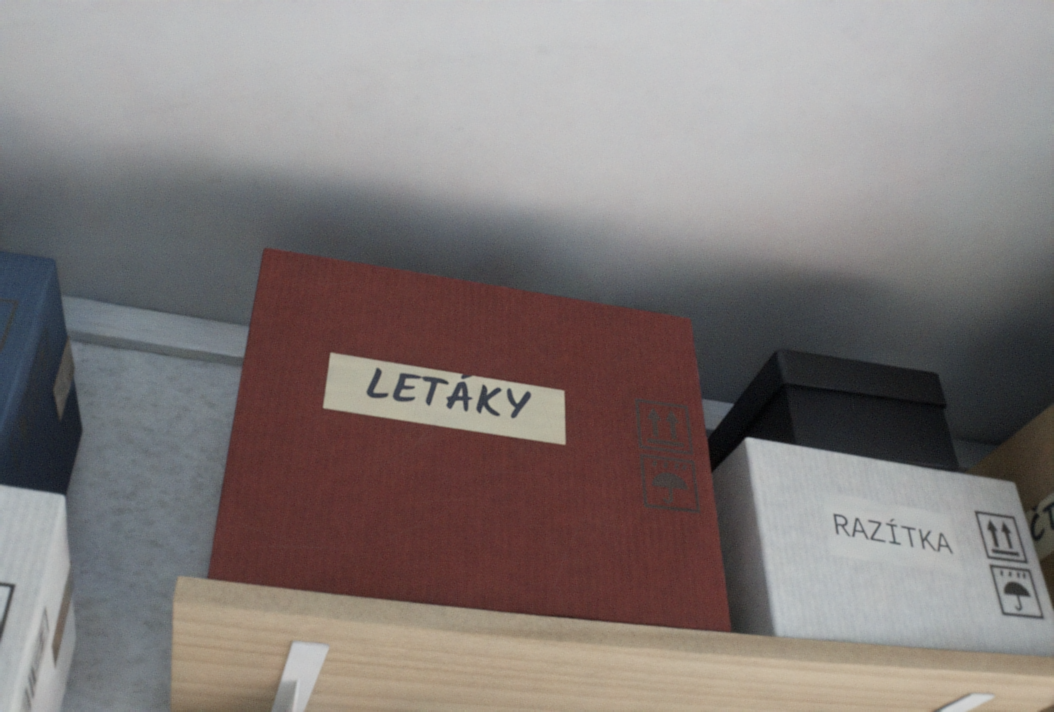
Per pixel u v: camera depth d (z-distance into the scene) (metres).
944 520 0.853
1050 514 0.912
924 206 0.939
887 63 0.805
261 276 0.785
